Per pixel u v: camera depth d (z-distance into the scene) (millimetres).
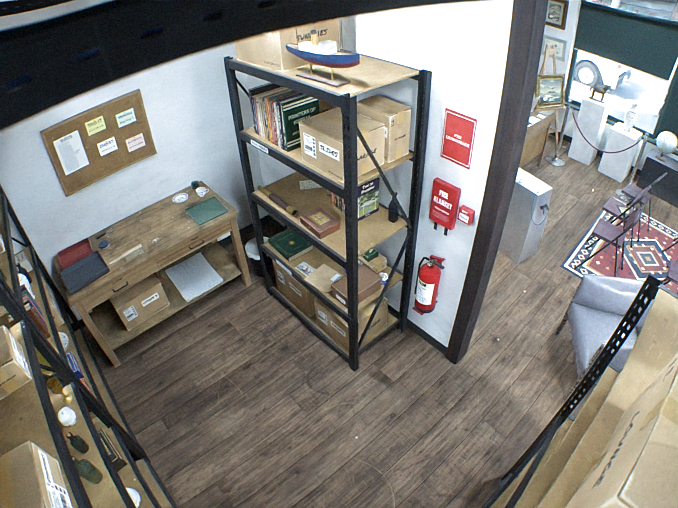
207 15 372
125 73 257
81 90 240
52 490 895
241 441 2710
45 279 2986
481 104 1951
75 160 2736
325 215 2688
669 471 469
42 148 2520
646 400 691
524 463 1784
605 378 1393
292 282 3362
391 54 2215
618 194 4857
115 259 2803
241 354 3277
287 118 2312
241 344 3352
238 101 2575
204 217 3241
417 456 2603
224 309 3640
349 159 2017
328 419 2842
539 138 4922
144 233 3123
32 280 2381
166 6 251
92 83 243
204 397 2973
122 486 1451
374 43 2262
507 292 3691
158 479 2361
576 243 4171
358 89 1849
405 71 2053
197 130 3423
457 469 2509
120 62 250
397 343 3327
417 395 2963
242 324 3511
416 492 2409
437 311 3041
